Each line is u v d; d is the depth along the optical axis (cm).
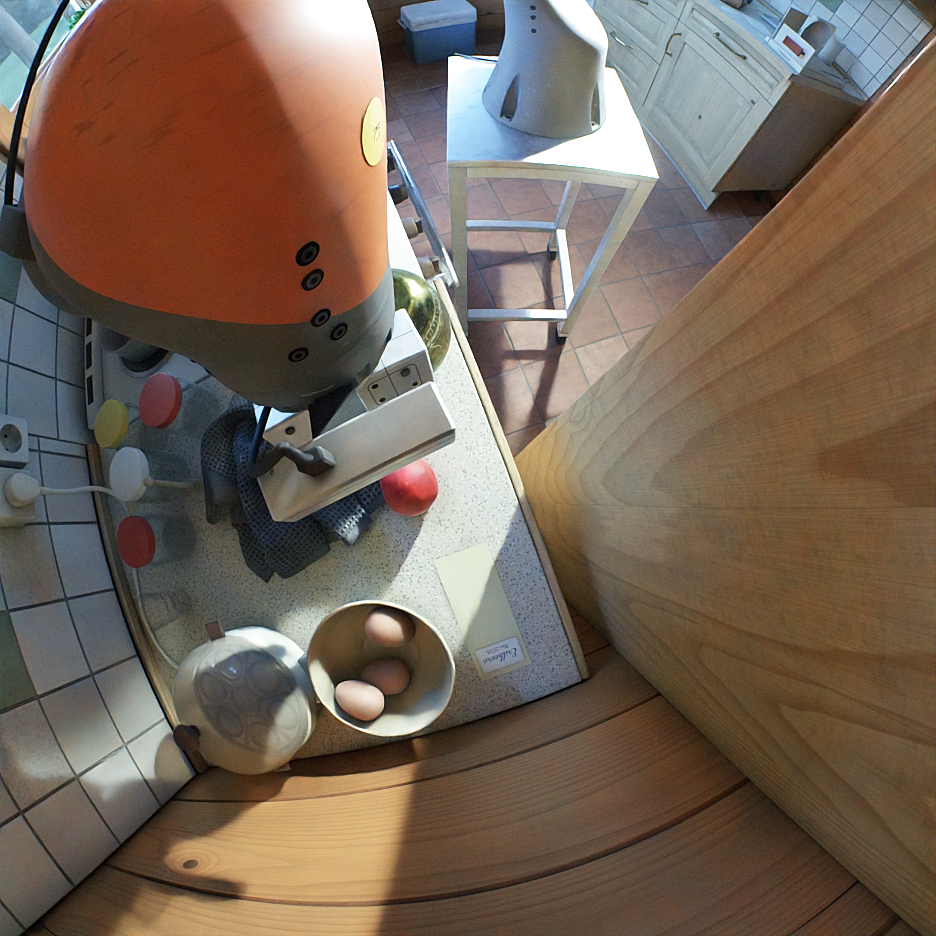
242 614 46.5
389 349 23.9
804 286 8.8
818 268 7.9
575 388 140.7
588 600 58.7
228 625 46.4
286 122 6.5
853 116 71.6
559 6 33.6
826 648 11.4
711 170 125.0
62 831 15.2
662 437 22.0
